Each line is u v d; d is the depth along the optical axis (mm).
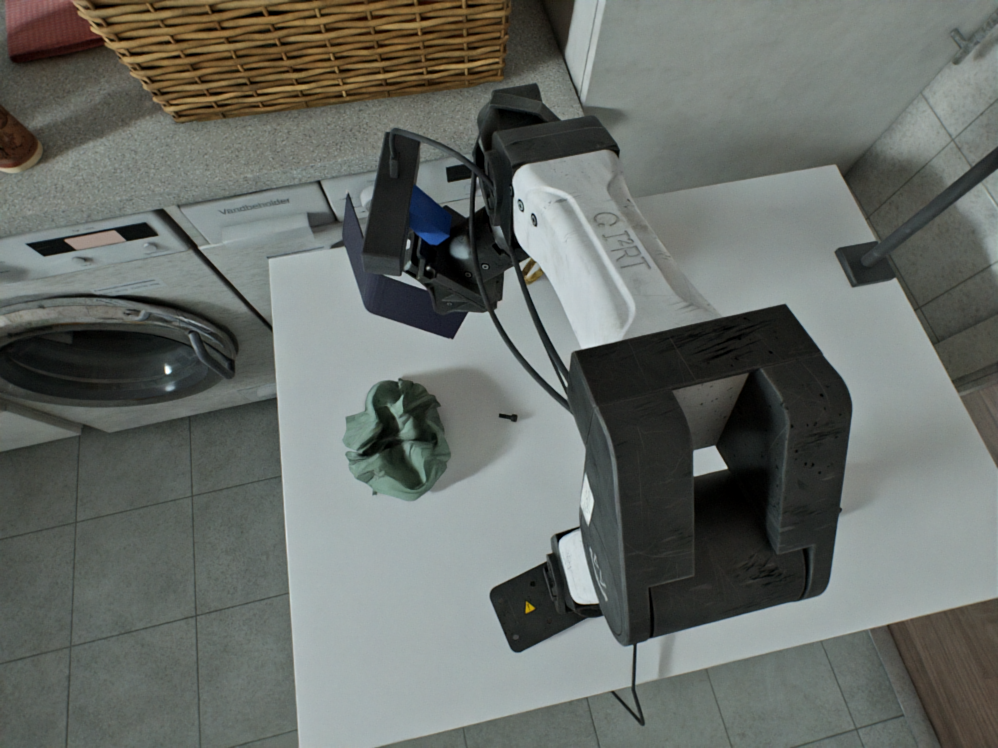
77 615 1306
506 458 635
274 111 706
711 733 1229
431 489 622
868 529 610
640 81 704
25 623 1299
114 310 891
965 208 834
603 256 249
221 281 934
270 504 1403
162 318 941
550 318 701
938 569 595
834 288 720
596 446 197
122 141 691
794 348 197
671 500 188
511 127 394
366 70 673
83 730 1222
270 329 1140
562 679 554
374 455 599
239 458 1445
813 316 705
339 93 699
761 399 196
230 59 622
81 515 1390
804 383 187
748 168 948
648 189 937
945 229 873
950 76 814
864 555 600
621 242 253
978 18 740
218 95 667
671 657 562
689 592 211
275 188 761
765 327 203
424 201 428
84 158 681
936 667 1281
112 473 1428
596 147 313
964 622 1316
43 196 660
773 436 194
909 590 587
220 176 673
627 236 256
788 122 855
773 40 692
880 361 683
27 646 1282
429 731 537
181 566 1347
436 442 617
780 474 194
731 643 567
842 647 1293
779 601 222
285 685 1257
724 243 744
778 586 216
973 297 851
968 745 1225
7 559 1350
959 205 842
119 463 1438
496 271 458
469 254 447
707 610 214
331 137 696
